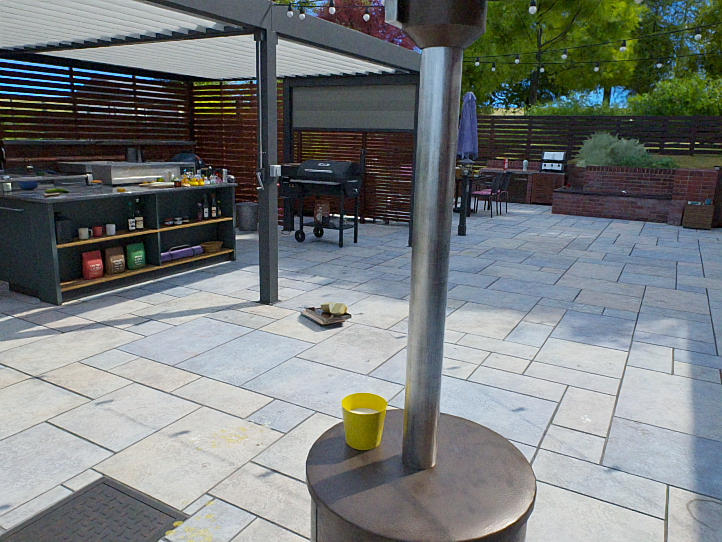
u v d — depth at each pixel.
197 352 3.837
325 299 5.155
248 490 2.365
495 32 30.519
